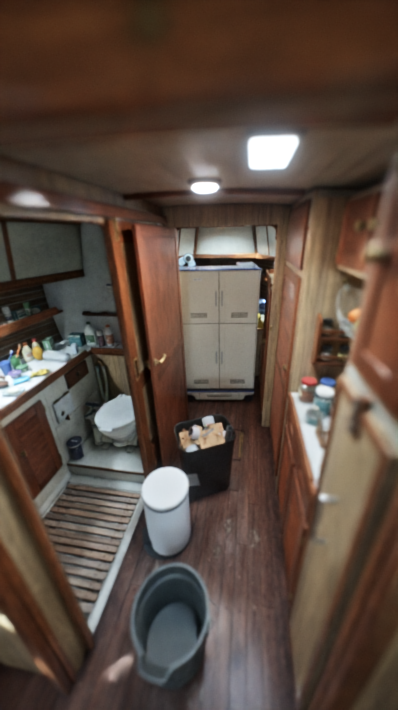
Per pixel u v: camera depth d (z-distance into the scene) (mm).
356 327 574
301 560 953
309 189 1173
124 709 1006
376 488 450
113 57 201
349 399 582
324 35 178
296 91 210
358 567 540
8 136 279
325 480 740
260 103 228
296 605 1025
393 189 447
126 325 1337
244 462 2088
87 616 1332
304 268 1218
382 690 656
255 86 201
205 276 2287
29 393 1577
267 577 1384
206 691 1041
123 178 975
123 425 1850
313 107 229
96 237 1999
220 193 1228
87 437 2217
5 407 1423
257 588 1341
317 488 794
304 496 986
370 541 503
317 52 182
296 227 1388
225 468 1746
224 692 1038
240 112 241
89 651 1149
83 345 2292
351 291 1133
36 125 261
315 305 1231
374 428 471
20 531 774
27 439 1583
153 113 241
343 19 174
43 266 1786
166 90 207
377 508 466
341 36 177
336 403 663
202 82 200
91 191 1042
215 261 4786
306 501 953
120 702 1021
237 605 1281
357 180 953
